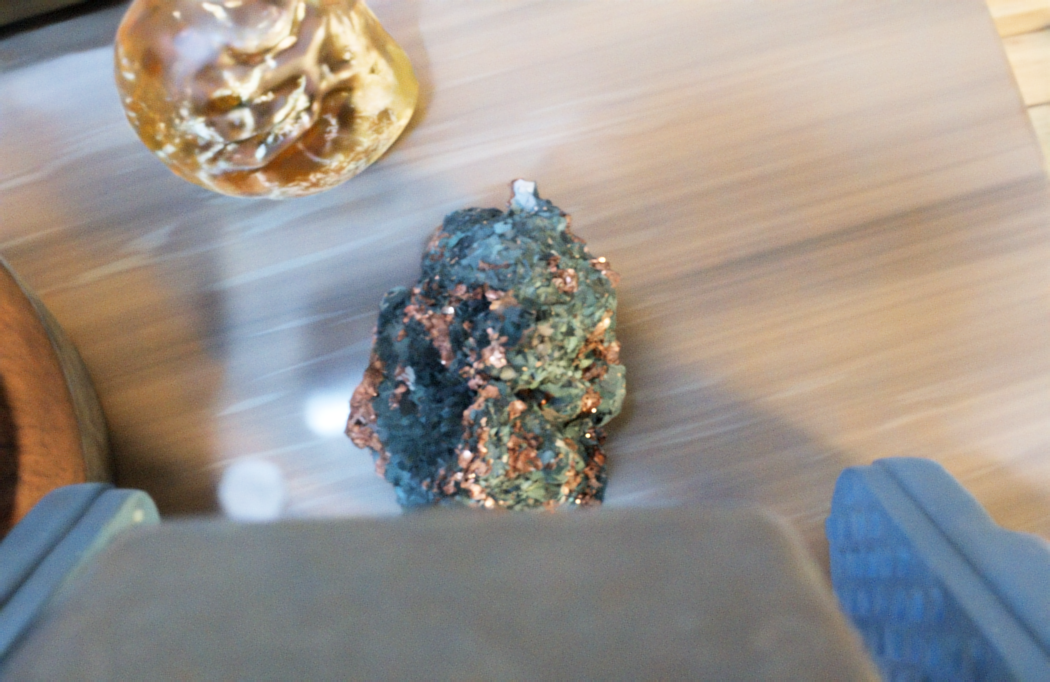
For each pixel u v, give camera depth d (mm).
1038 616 77
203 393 189
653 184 190
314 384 189
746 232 188
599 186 190
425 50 195
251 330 190
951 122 189
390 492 186
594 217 190
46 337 164
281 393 189
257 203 193
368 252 191
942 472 107
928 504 99
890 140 189
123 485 188
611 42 194
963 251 186
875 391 184
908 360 184
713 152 190
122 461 188
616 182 190
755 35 193
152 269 192
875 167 189
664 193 190
